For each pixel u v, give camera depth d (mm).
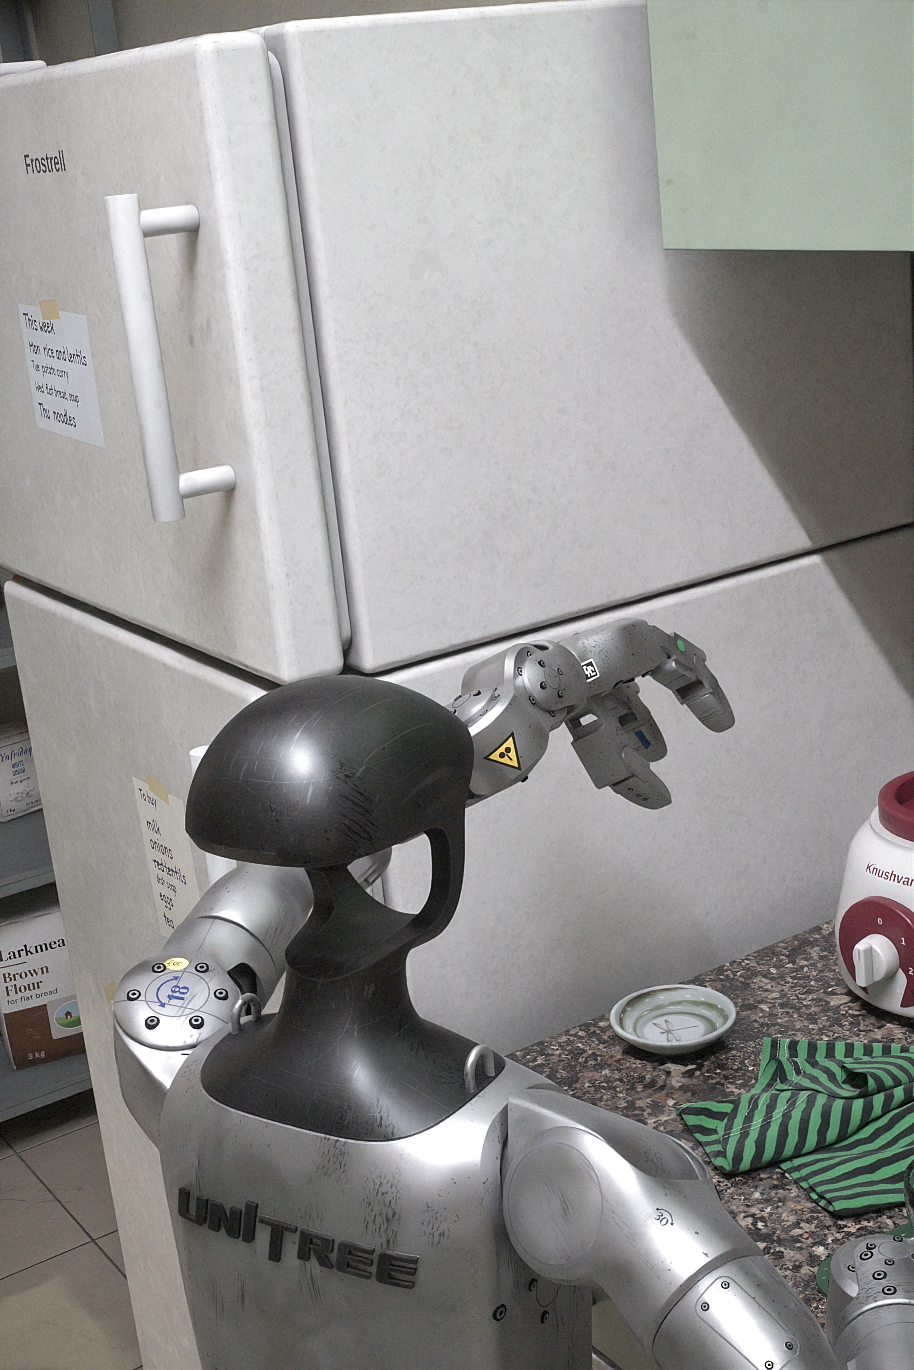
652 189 1402
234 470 1298
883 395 1576
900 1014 1401
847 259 1523
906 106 1141
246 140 1216
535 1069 1409
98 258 1407
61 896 1885
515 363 1365
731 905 1595
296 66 1226
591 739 1180
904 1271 871
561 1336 933
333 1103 884
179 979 1017
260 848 839
